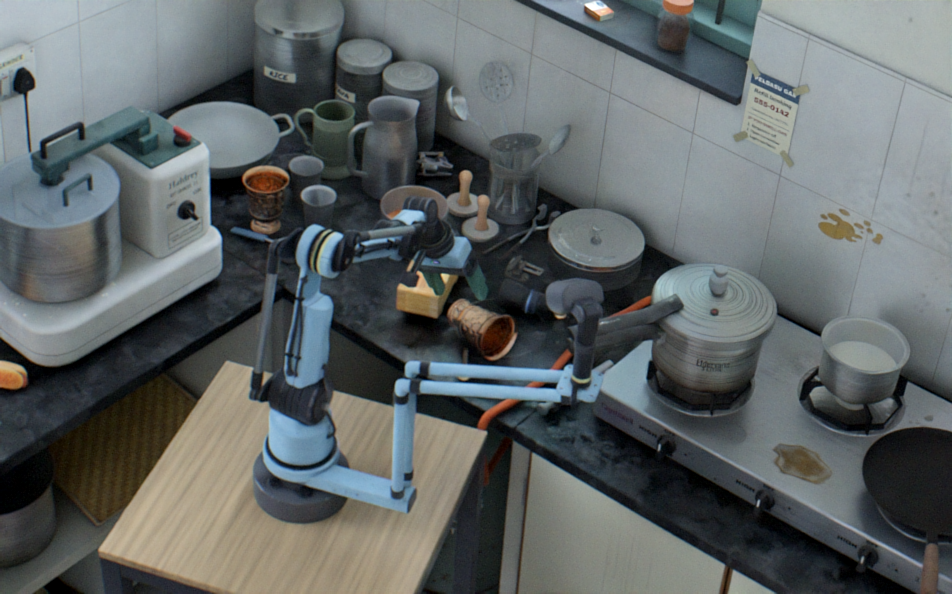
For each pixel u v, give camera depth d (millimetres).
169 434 3078
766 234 3160
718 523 2687
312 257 2352
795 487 2681
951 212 2937
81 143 2611
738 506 2732
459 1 3329
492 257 3173
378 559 2460
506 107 3372
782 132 3049
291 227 3110
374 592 2401
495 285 3101
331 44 3377
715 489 2756
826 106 2982
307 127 3411
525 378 2380
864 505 2677
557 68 3264
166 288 2784
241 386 2714
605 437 2808
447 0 3344
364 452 2652
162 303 2788
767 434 2779
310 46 3334
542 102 3317
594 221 3233
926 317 3049
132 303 2713
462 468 2674
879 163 2972
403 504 2465
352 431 2687
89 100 3128
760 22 2985
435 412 3141
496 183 3236
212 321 2827
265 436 2627
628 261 3154
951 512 2636
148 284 2737
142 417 3098
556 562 2879
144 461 3000
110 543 2348
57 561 2740
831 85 2960
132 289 2708
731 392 2853
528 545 2900
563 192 3381
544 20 3234
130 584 2397
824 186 3051
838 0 2897
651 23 3231
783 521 2724
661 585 2762
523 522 2881
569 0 3242
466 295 3056
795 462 2733
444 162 3359
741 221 3178
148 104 3291
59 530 2801
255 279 2953
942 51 2834
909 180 2955
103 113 3178
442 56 3410
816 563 2655
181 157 2759
